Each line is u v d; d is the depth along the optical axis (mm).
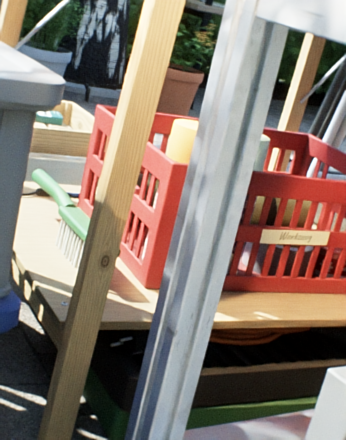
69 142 1720
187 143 1038
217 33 4127
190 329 728
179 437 765
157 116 1285
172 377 729
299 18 586
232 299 1076
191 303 707
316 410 780
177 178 1002
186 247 699
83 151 1743
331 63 4557
